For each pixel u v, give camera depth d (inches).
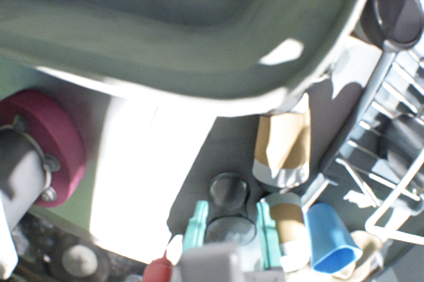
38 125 8.60
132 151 11.15
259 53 4.61
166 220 14.17
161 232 14.79
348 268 12.92
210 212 13.65
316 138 11.05
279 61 4.21
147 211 13.86
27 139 8.73
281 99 4.14
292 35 3.99
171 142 11.45
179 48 5.84
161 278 12.26
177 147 11.57
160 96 4.22
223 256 2.97
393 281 17.31
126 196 13.34
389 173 11.81
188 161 11.94
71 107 10.09
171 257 16.24
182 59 5.08
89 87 9.60
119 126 10.51
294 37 3.99
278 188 9.39
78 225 14.36
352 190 11.56
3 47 3.92
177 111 10.66
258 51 4.72
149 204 13.55
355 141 10.85
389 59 8.03
